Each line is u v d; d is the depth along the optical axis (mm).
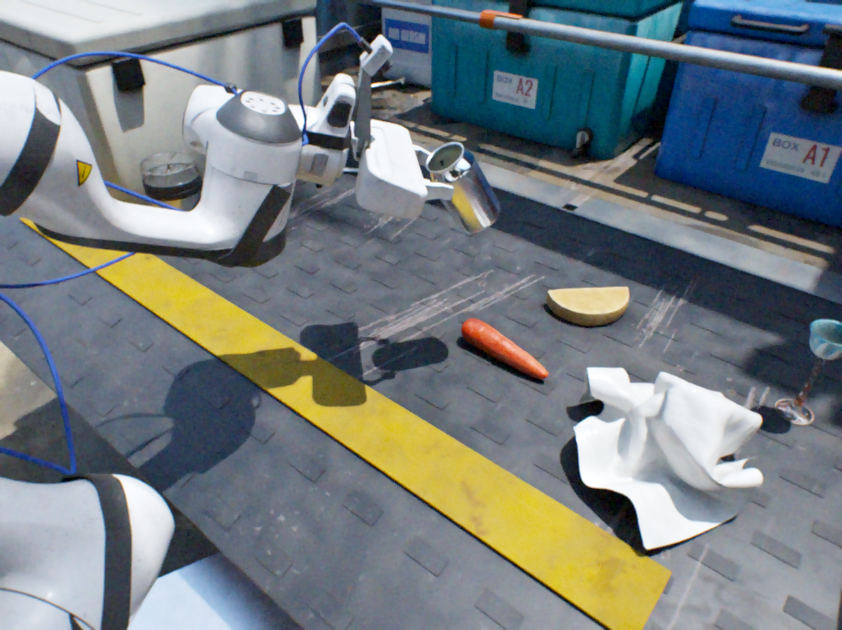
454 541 716
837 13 1154
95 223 558
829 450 820
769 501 757
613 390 823
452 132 1722
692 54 1241
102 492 501
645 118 1644
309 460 816
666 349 984
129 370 980
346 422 855
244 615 814
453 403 892
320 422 855
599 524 733
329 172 744
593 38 1352
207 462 844
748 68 1188
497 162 1560
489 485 770
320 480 795
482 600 667
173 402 922
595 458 769
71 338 1052
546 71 1546
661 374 799
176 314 1053
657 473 781
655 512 705
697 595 663
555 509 742
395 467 793
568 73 1512
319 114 734
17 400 1931
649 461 769
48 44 1102
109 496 502
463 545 712
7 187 481
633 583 667
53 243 1249
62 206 525
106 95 1136
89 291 1124
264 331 1015
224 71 1304
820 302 1082
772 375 935
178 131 1275
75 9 1216
